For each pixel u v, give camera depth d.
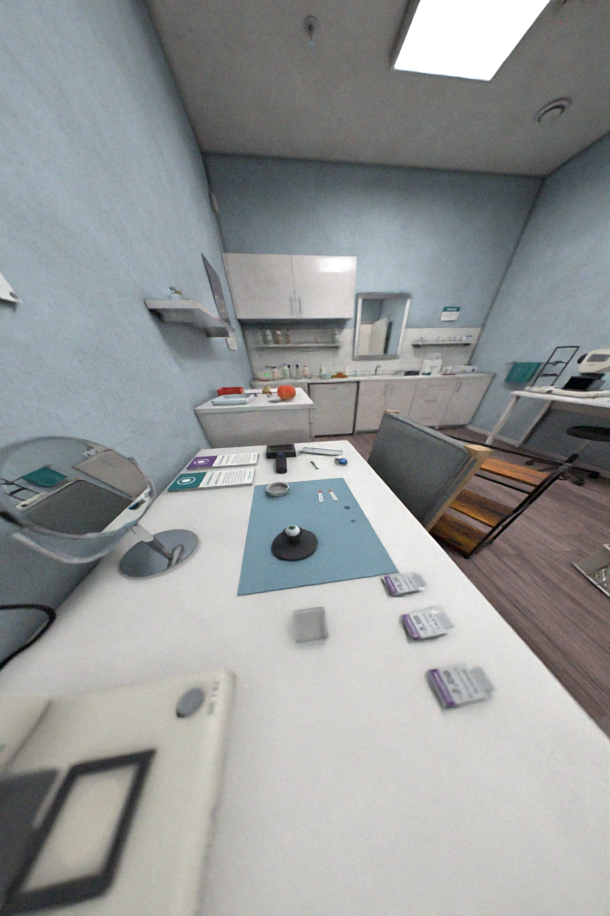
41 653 0.247
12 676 0.230
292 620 0.273
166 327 0.711
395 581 0.309
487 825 0.151
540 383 2.161
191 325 0.903
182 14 0.972
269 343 2.420
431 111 1.378
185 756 0.157
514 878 0.135
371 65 1.156
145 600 0.301
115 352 0.472
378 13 0.983
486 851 0.143
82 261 0.421
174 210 0.927
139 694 0.187
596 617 0.841
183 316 0.679
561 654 0.739
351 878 0.136
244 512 0.473
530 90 1.282
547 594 0.926
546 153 1.683
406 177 1.807
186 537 0.395
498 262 2.262
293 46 1.079
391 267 2.180
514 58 1.143
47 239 0.358
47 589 0.289
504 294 2.373
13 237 0.310
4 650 0.242
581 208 1.718
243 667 0.232
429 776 0.169
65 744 0.163
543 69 1.189
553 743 0.182
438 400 2.740
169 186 0.911
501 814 0.154
